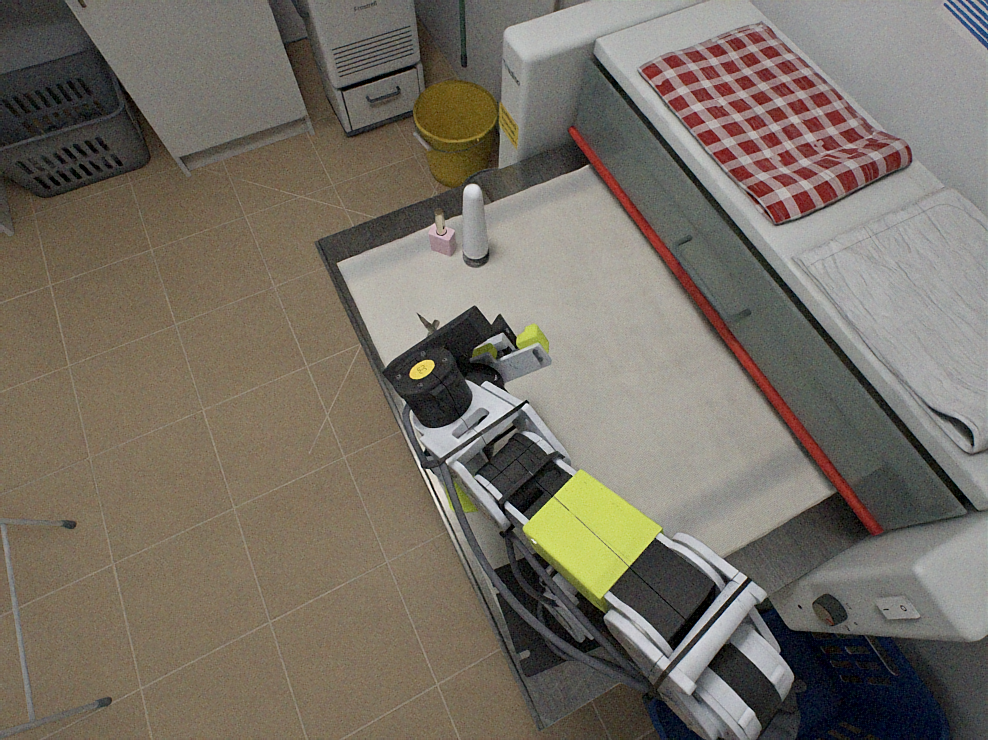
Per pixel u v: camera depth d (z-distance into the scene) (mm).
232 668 1379
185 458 1590
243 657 1389
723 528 720
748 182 699
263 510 1535
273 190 1992
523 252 891
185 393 1671
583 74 868
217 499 1545
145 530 1508
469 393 472
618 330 837
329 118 2140
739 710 337
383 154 2071
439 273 872
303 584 1460
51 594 1440
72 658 1381
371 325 832
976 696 1105
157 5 1512
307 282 1838
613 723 1347
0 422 1623
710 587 340
